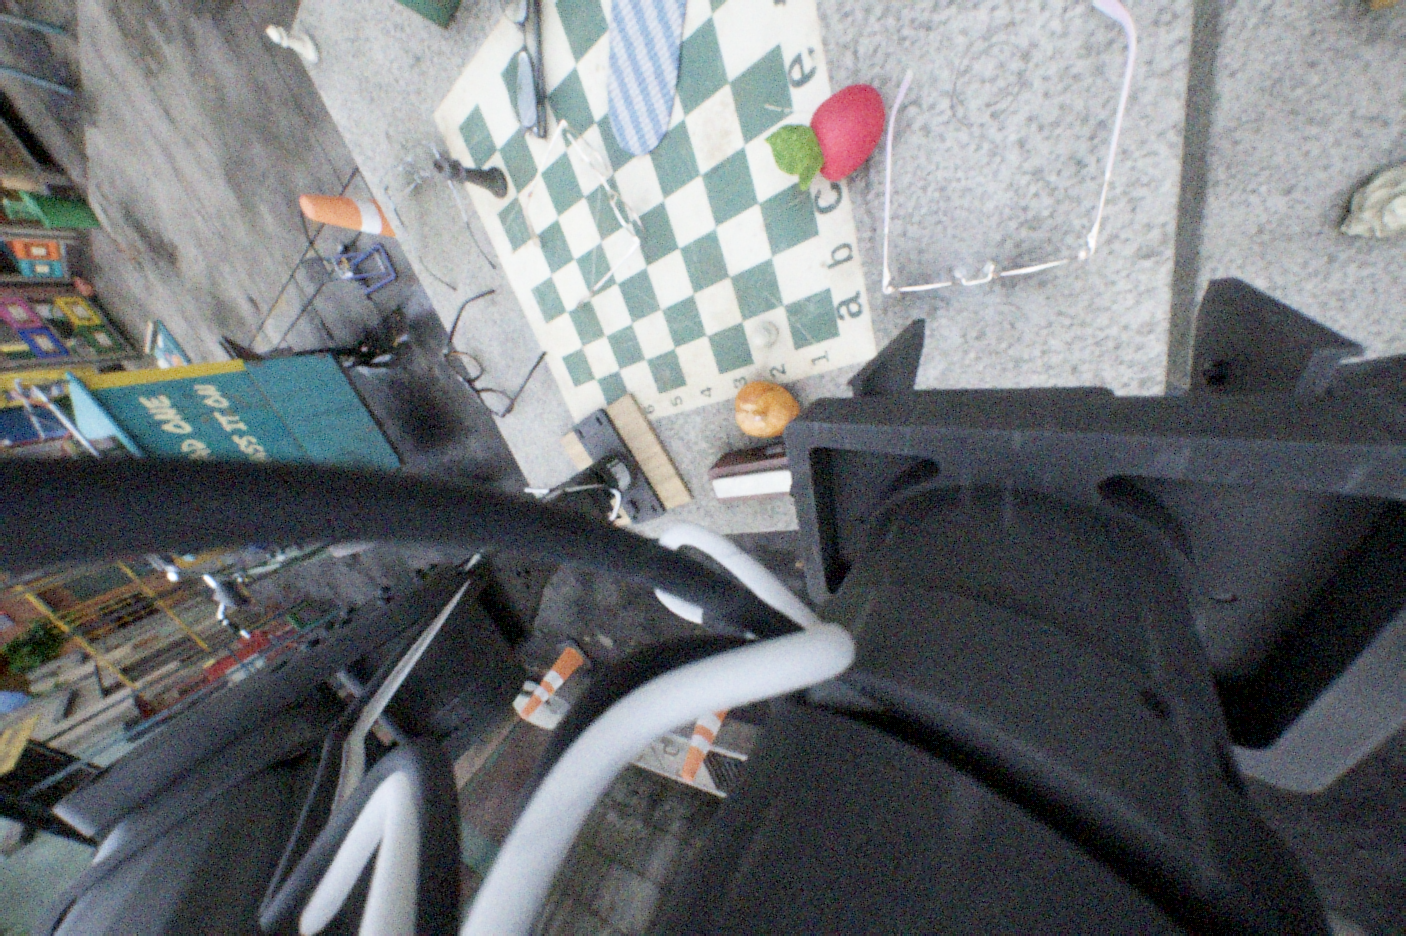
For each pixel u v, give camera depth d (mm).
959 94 261
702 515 540
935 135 274
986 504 68
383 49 432
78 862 4289
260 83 1490
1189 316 453
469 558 217
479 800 2647
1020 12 235
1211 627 72
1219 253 417
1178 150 233
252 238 2009
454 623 186
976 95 258
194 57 1586
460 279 539
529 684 3065
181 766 125
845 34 271
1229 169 390
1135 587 53
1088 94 238
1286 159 374
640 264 414
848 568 129
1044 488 67
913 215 299
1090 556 56
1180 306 464
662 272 407
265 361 1440
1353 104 347
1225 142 384
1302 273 399
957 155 274
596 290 451
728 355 416
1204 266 426
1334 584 59
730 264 374
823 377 383
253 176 1771
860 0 261
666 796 2313
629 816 2279
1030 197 268
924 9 251
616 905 1910
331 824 56
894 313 333
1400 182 341
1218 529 65
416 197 508
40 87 2279
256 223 1931
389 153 494
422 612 176
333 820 56
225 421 1342
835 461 109
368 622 162
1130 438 57
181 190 2104
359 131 500
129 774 119
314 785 88
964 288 305
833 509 118
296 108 1467
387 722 173
